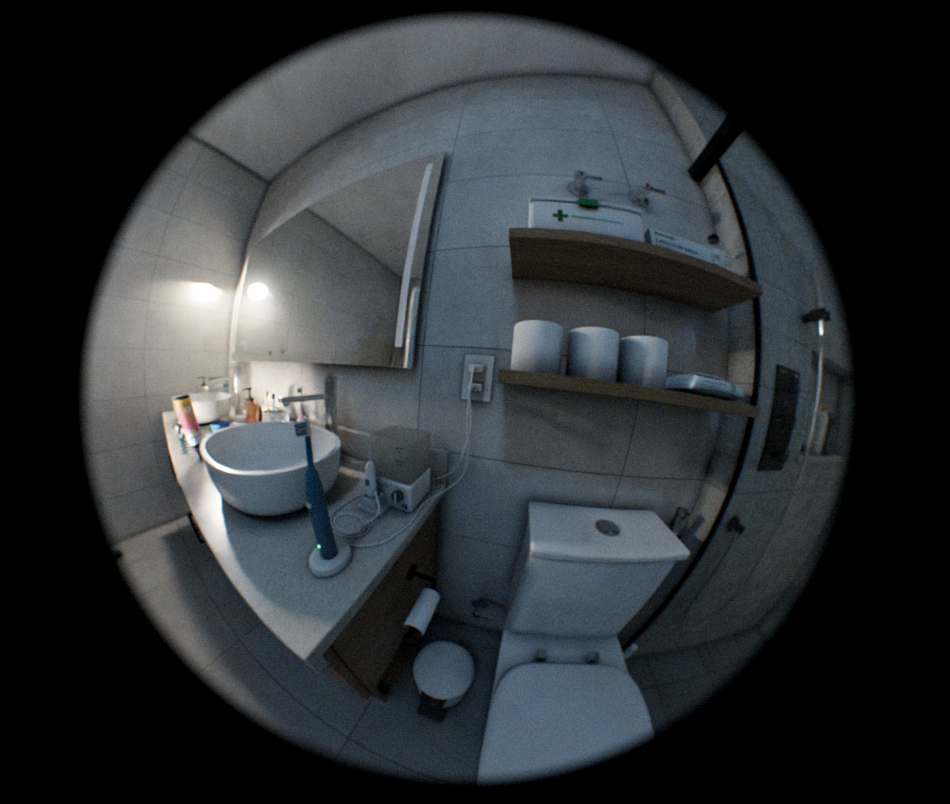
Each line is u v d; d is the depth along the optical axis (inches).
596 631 12.27
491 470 20.98
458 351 20.66
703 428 14.50
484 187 17.83
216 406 23.58
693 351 14.27
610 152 12.90
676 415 15.43
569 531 14.62
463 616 24.75
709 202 9.97
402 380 22.63
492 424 20.49
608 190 14.26
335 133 22.77
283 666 9.77
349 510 14.81
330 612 6.21
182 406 12.03
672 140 9.24
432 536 21.41
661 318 15.00
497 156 16.74
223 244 27.19
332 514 13.69
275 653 10.95
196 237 19.57
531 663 10.31
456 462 21.90
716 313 12.79
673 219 12.60
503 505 21.02
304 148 24.04
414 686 13.20
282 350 26.74
